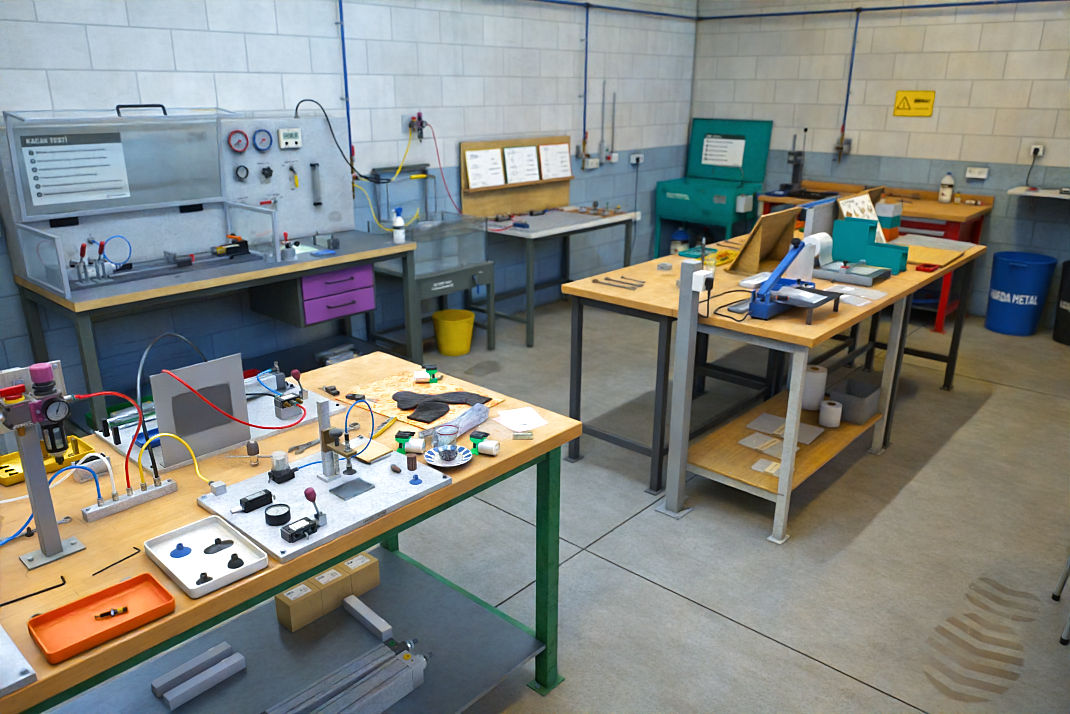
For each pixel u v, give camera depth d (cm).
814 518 338.2
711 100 747.4
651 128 722.6
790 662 253.7
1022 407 456.7
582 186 666.9
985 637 265.7
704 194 704.5
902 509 345.8
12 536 157.1
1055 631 268.9
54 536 152.0
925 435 419.3
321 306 416.3
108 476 184.3
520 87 586.9
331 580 249.6
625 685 243.6
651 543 319.1
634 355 540.5
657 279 373.8
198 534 160.1
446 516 338.1
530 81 593.3
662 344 336.4
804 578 297.0
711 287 305.3
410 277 453.0
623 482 367.9
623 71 673.7
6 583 144.8
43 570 148.7
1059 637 266.0
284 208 445.2
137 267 376.1
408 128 518.5
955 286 644.2
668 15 691.3
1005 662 254.2
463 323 528.9
